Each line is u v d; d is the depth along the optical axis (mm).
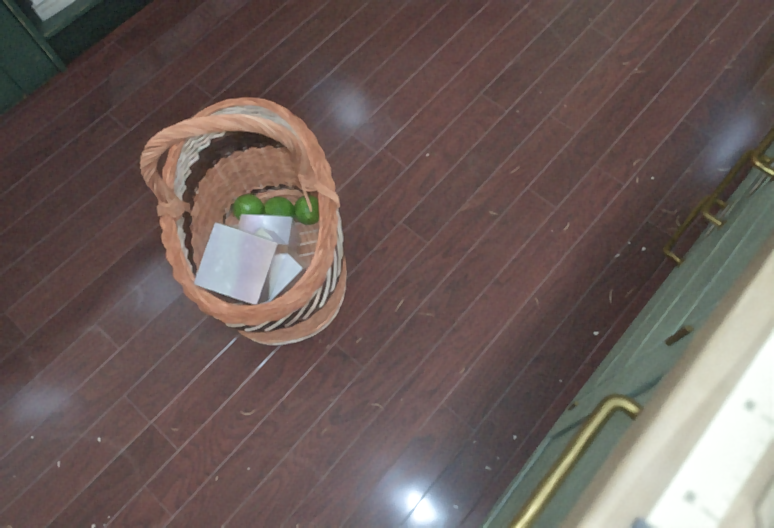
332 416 1152
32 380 1195
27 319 1243
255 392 1174
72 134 1416
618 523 250
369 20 1530
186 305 1247
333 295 1107
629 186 1330
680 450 261
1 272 1285
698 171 1340
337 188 1346
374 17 1534
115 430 1153
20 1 1432
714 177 1333
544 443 970
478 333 1208
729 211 1023
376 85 1453
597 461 551
